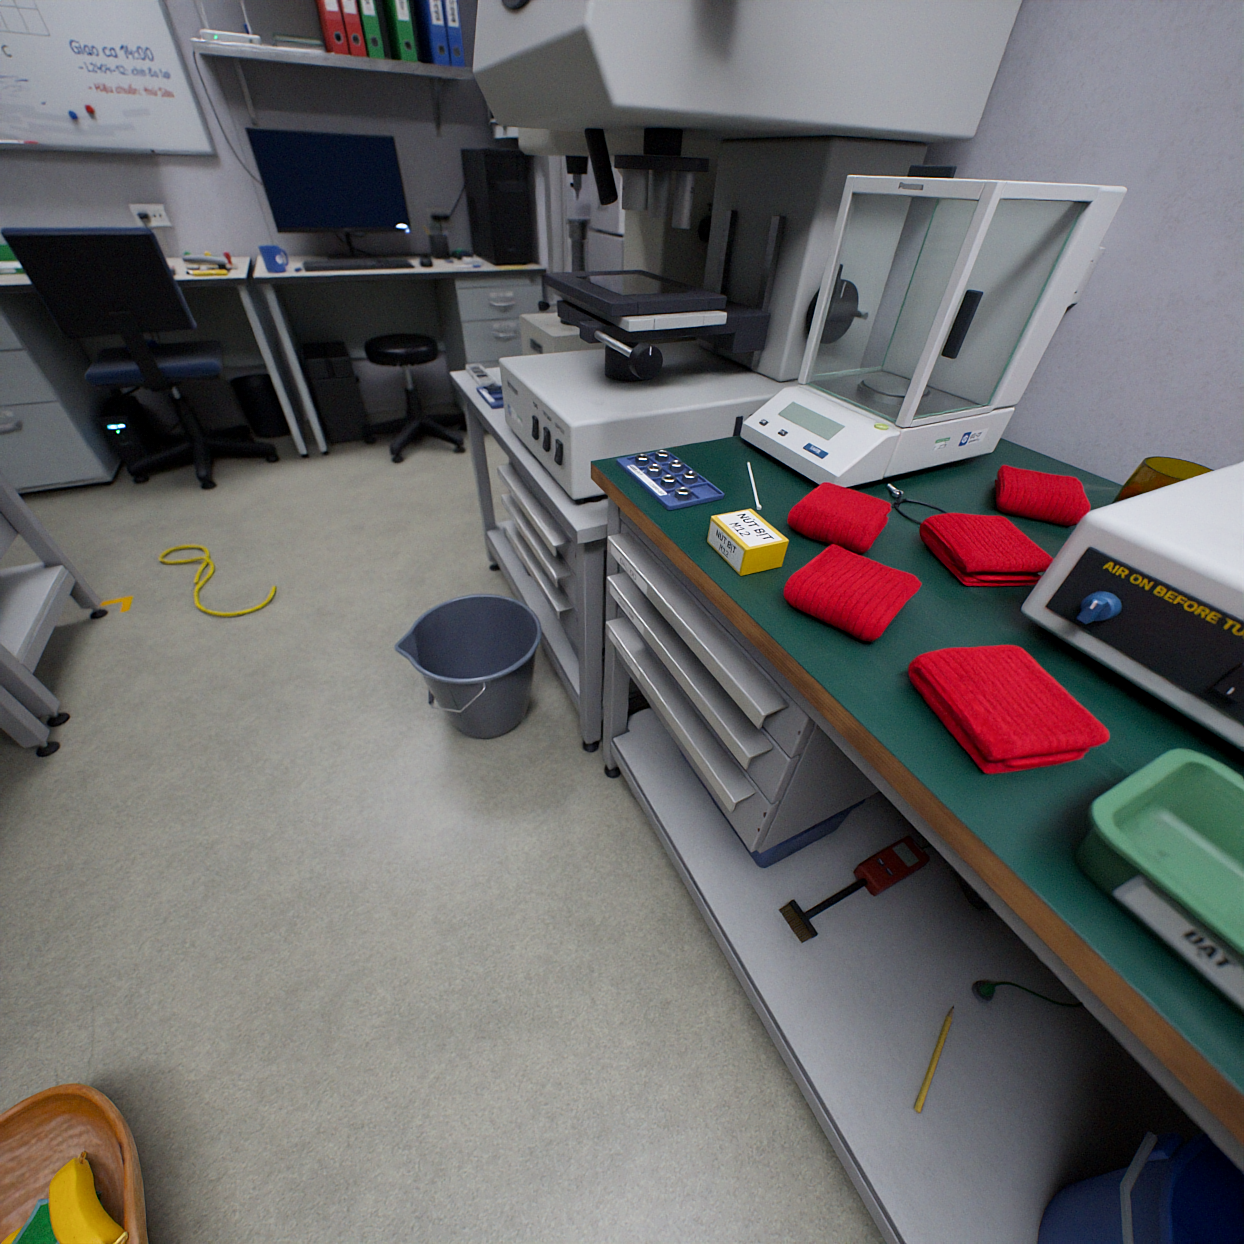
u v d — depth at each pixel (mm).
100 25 1908
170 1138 780
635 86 580
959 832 365
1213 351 672
